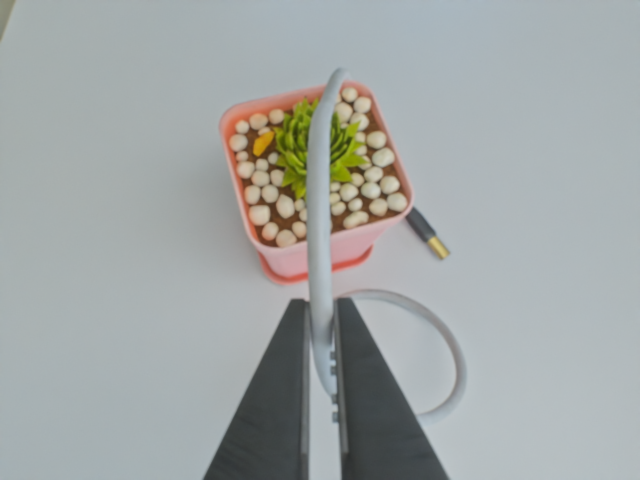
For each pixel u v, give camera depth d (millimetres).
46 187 314
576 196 331
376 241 312
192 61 352
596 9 393
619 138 350
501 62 367
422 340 293
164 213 312
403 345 291
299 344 116
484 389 285
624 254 318
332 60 358
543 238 319
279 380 104
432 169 332
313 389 280
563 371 290
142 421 269
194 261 302
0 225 303
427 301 301
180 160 325
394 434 90
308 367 111
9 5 522
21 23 359
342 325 122
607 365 293
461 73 361
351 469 85
